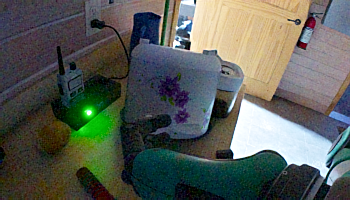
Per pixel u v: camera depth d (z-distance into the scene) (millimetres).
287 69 2236
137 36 669
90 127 483
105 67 724
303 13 1703
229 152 158
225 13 2007
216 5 1988
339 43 1837
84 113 465
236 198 121
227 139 520
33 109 480
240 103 662
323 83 2119
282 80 2326
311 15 1841
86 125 486
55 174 361
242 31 2038
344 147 311
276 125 1972
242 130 1848
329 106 2194
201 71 370
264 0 1798
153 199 166
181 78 363
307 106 2338
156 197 161
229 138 524
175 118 380
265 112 2131
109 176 385
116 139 468
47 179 348
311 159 1628
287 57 1979
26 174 343
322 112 2285
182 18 3143
